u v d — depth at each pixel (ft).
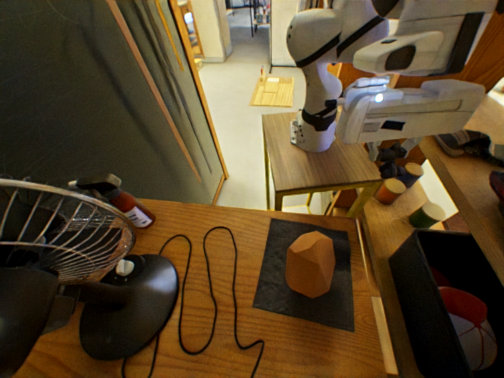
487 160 1.379
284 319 1.330
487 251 1.033
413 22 0.675
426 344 1.513
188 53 3.468
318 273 1.078
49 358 1.215
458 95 0.821
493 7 0.602
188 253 1.631
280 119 2.737
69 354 1.226
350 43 1.408
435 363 1.412
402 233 2.409
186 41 3.374
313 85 1.738
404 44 0.663
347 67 4.503
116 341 1.205
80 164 1.836
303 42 1.458
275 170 2.098
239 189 6.165
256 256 1.609
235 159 7.063
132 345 1.204
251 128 8.298
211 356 1.212
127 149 2.364
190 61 3.557
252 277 1.505
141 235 1.740
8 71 1.324
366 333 1.277
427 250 1.977
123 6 2.155
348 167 2.115
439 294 1.402
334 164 2.147
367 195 2.257
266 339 1.263
